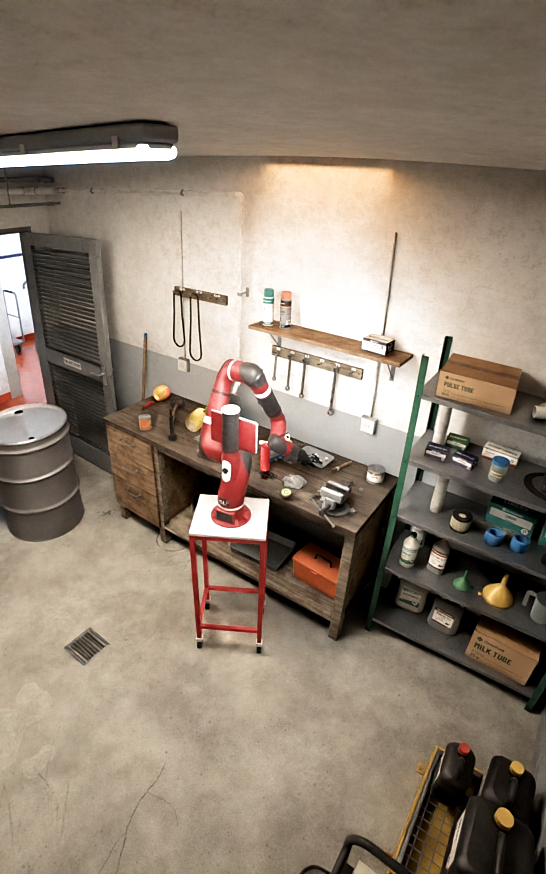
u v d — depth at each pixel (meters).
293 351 2.915
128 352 3.889
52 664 2.583
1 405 5.434
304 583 3.037
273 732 2.325
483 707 2.459
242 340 3.140
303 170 2.441
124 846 1.848
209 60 0.505
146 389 3.932
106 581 3.177
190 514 3.599
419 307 2.381
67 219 3.718
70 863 1.791
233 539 2.331
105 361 3.672
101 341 3.606
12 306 7.142
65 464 3.399
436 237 2.195
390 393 2.666
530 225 1.940
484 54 0.423
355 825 1.954
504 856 1.531
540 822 1.751
